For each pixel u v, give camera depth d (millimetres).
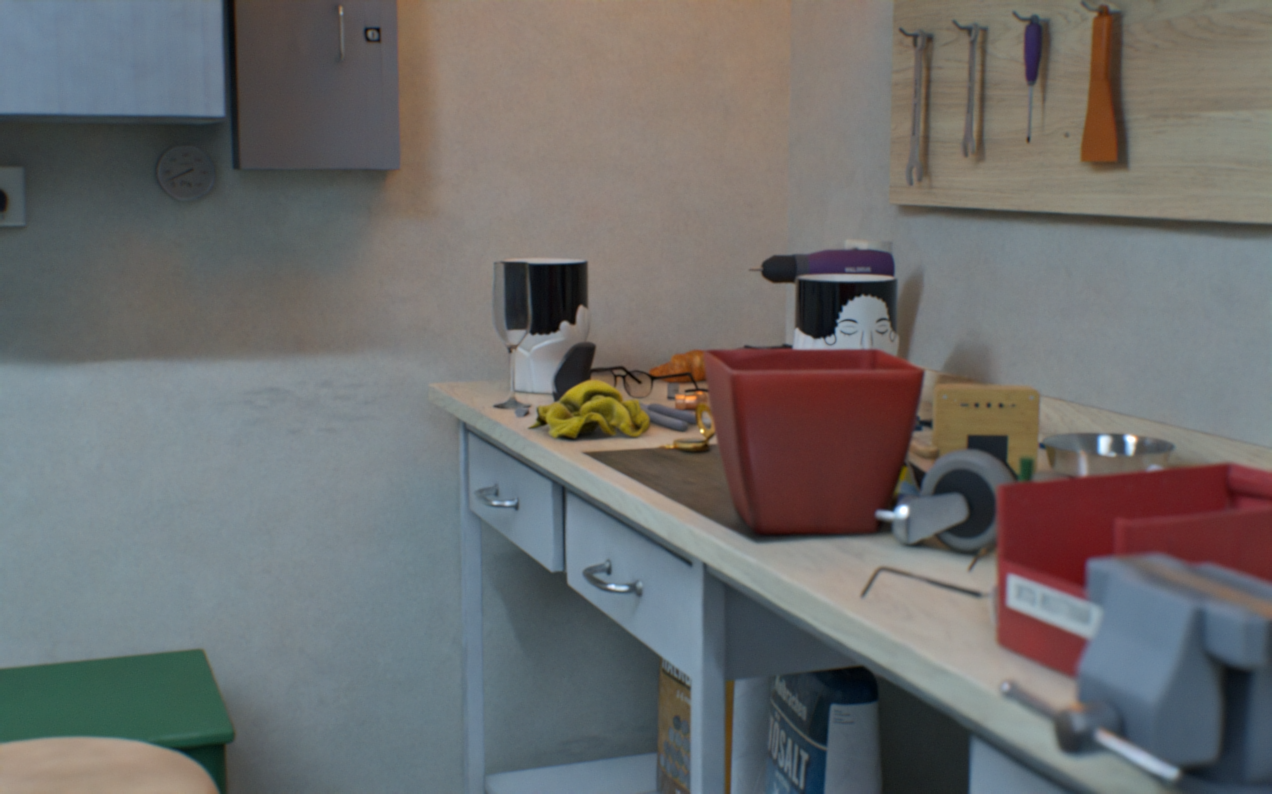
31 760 1635
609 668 3003
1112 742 918
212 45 2283
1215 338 1948
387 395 2791
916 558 1549
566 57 2826
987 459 1538
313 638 2799
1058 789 1185
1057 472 1980
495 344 2847
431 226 2780
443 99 2759
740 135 2960
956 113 2402
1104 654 969
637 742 3043
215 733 2294
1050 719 971
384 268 2761
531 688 2954
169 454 2674
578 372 2515
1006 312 2359
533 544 2399
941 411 1954
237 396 2701
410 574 2846
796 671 1878
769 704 2521
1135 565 1007
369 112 2627
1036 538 1275
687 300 2964
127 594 2679
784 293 3032
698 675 1803
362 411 2779
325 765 2836
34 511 2611
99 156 2577
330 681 2820
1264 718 944
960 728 2531
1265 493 1310
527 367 2628
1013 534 1265
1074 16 2126
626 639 3008
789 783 2254
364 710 2848
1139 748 932
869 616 1351
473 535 2757
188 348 2664
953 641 1282
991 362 2402
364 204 2735
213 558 2722
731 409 1595
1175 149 1953
